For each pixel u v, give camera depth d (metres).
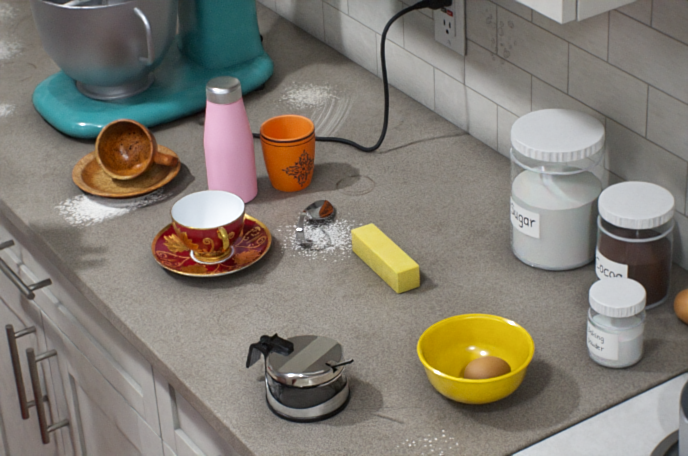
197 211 2.238
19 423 2.839
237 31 2.601
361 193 2.346
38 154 2.490
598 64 2.158
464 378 1.918
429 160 2.413
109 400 2.353
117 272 2.209
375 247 2.166
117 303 2.148
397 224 2.272
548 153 2.069
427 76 2.518
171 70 2.609
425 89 2.535
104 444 2.468
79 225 2.314
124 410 2.311
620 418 1.908
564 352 2.010
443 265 2.182
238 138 2.286
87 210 2.345
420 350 1.925
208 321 2.104
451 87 2.472
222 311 2.120
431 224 2.268
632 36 2.083
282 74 2.668
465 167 2.391
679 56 2.020
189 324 2.100
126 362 2.263
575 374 1.972
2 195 2.394
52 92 2.568
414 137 2.472
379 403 1.946
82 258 2.242
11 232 2.518
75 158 2.474
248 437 1.906
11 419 2.875
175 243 2.244
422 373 1.990
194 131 2.524
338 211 2.309
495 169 2.382
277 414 1.933
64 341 2.443
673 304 2.081
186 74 2.595
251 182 2.330
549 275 2.149
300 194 2.352
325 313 2.105
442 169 2.390
